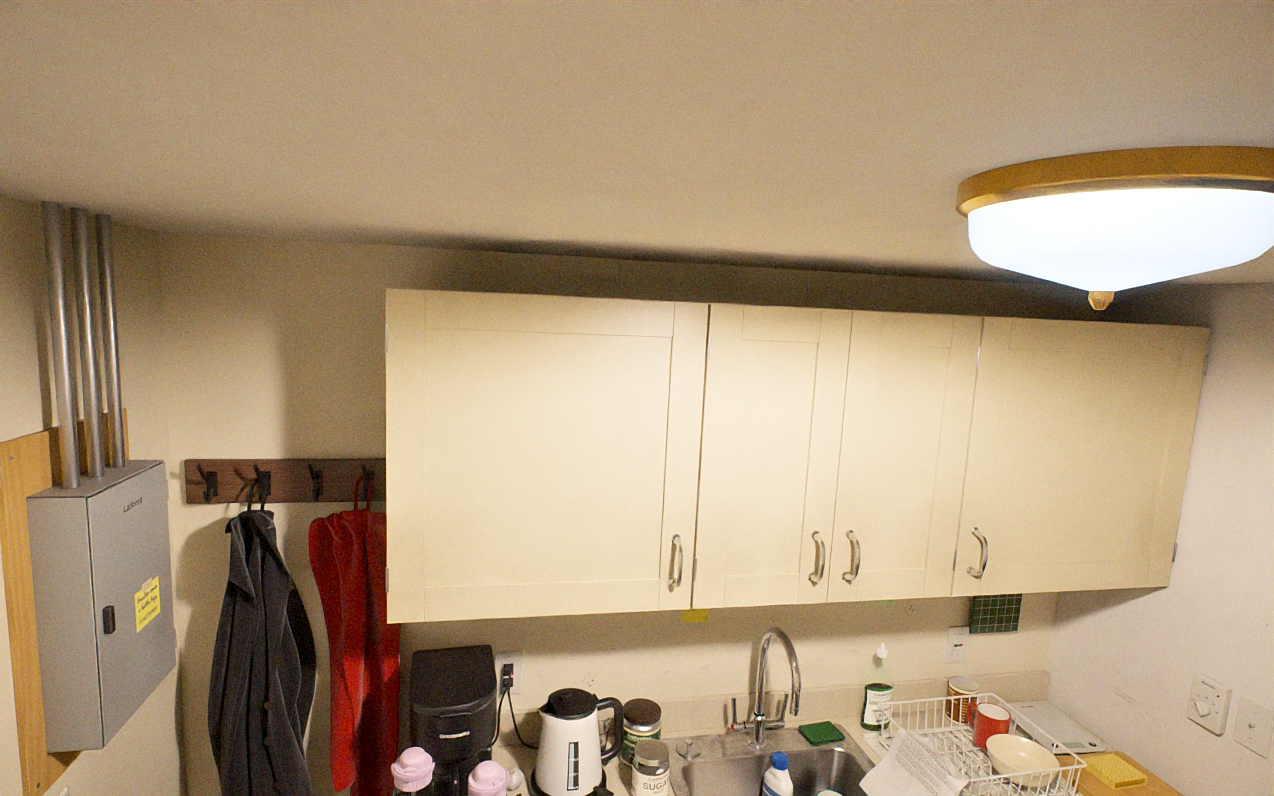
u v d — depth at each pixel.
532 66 0.354
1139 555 1.660
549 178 0.657
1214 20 0.270
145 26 0.323
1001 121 0.413
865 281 1.750
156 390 1.422
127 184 0.808
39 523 1.016
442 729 1.342
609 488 1.367
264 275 1.470
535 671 1.727
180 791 1.564
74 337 1.137
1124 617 1.810
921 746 1.609
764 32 0.300
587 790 1.516
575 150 0.537
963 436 1.503
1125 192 0.474
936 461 1.507
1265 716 1.476
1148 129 0.416
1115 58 0.311
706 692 1.834
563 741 1.496
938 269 1.517
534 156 0.564
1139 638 1.768
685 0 0.272
